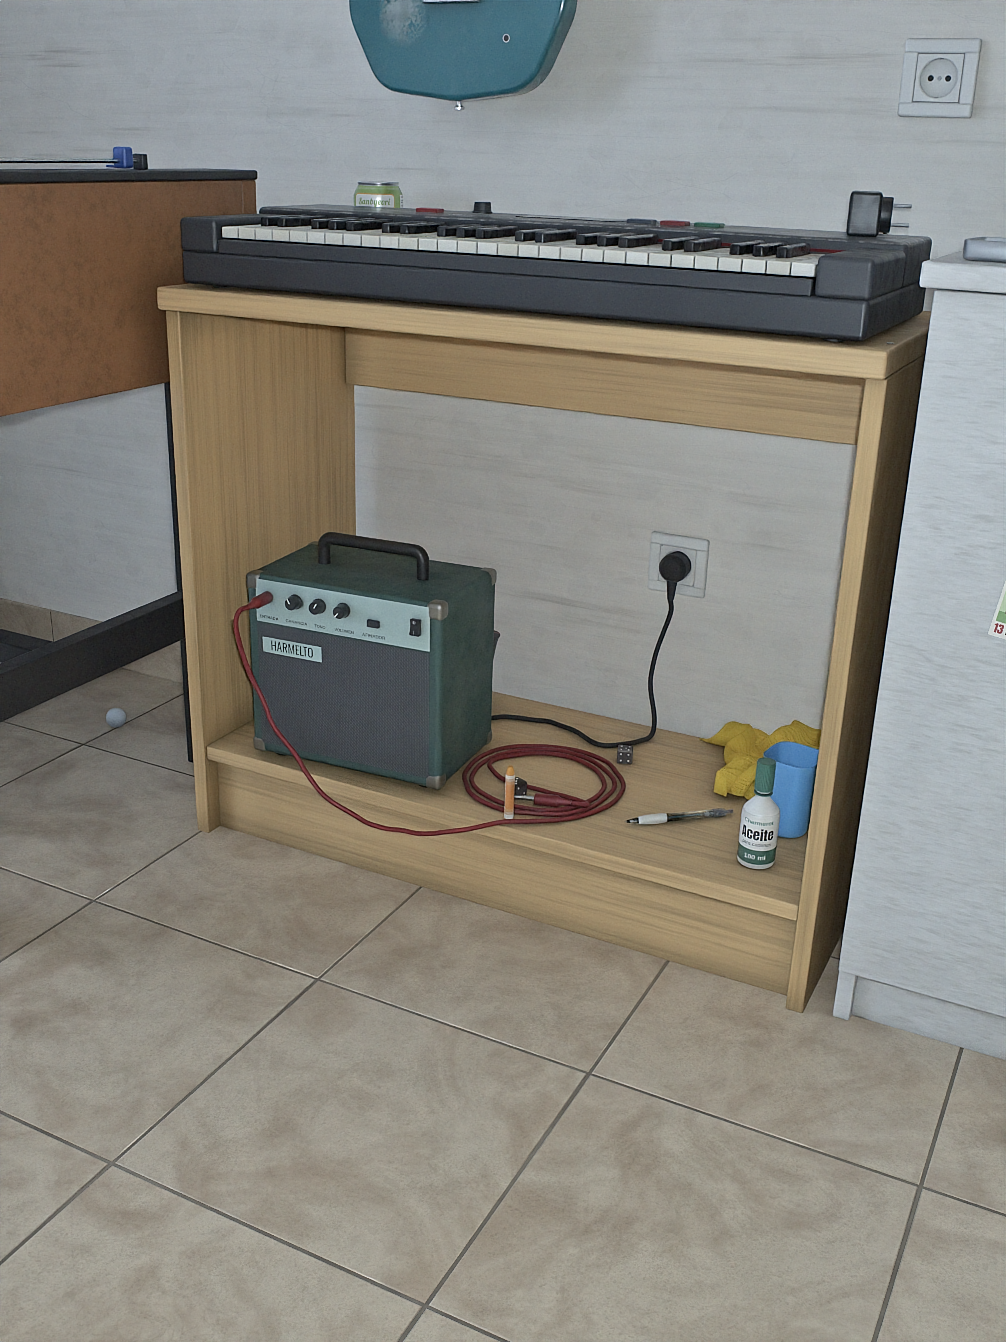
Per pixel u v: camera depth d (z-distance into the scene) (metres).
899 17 1.454
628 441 1.764
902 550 1.229
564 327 1.305
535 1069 1.347
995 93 1.435
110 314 1.507
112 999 1.436
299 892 1.654
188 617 1.679
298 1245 1.121
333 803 1.611
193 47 1.879
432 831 1.575
